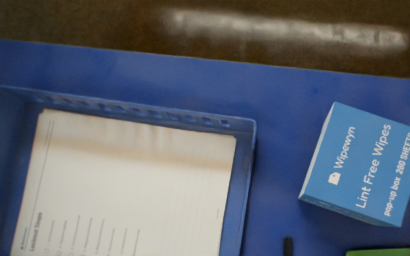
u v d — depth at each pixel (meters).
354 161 0.489
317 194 0.485
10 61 0.635
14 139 0.609
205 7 1.433
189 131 0.613
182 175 0.605
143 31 1.425
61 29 1.427
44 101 0.607
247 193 0.598
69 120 0.615
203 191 0.602
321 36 1.420
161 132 0.613
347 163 0.488
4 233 0.602
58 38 1.423
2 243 0.600
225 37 1.421
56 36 1.424
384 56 1.411
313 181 0.486
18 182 0.610
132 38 1.422
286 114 0.623
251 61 1.411
